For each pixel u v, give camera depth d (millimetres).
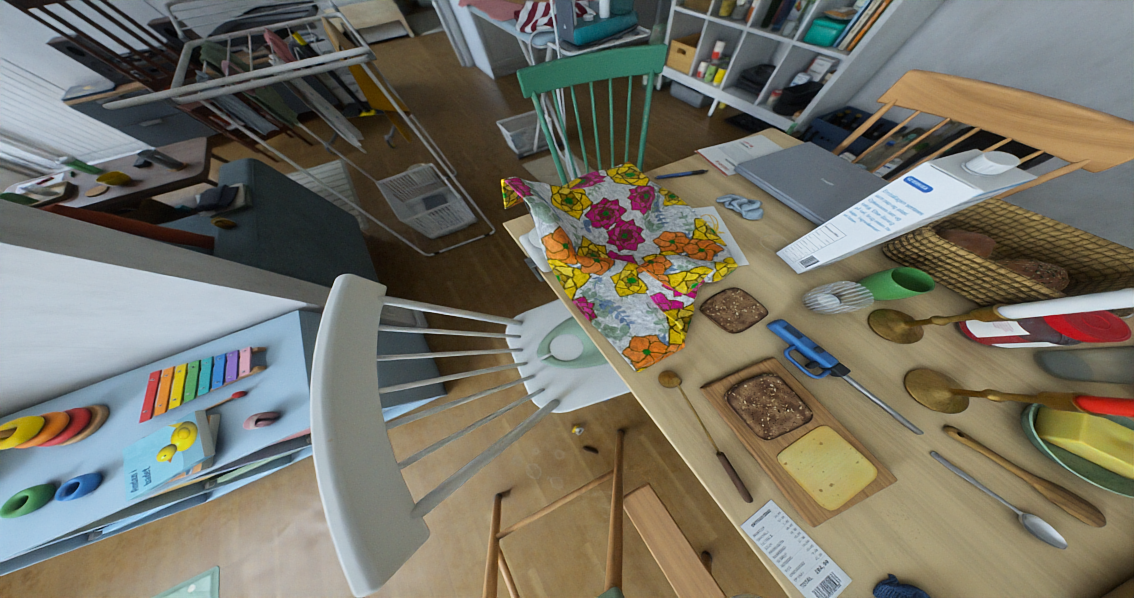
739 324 404
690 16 1756
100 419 580
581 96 2216
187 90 484
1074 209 1167
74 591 817
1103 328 291
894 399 346
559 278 385
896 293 376
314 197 1179
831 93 1357
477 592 764
